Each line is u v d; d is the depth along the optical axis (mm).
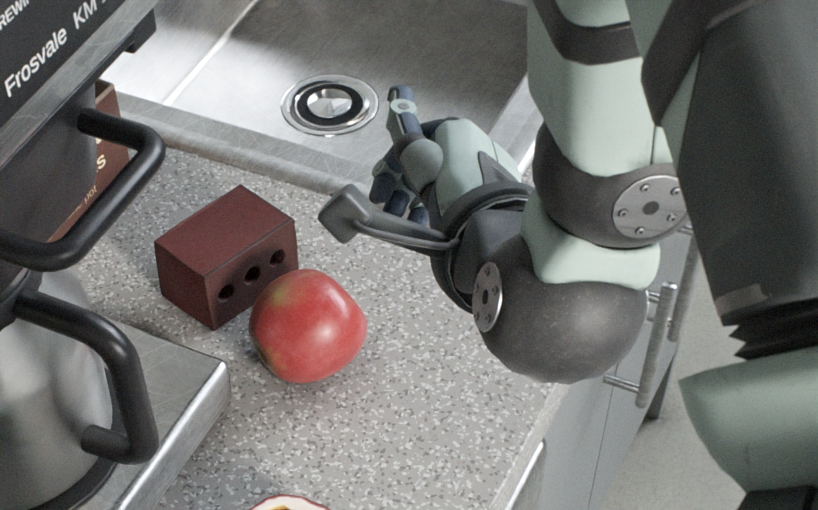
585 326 548
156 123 1016
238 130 1005
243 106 1289
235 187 895
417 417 826
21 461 707
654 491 1852
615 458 1620
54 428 706
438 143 693
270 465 812
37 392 680
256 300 828
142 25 611
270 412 838
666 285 1175
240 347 873
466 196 632
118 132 589
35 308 653
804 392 297
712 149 320
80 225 550
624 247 531
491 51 1312
